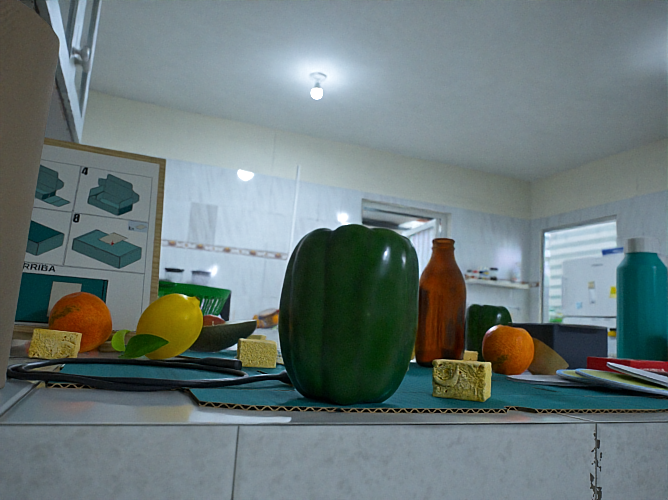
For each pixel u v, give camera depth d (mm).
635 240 1035
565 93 3325
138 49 3134
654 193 3956
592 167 4532
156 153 3910
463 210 4882
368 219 7602
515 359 631
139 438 221
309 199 4325
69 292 637
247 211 4121
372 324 289
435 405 322
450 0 2477
